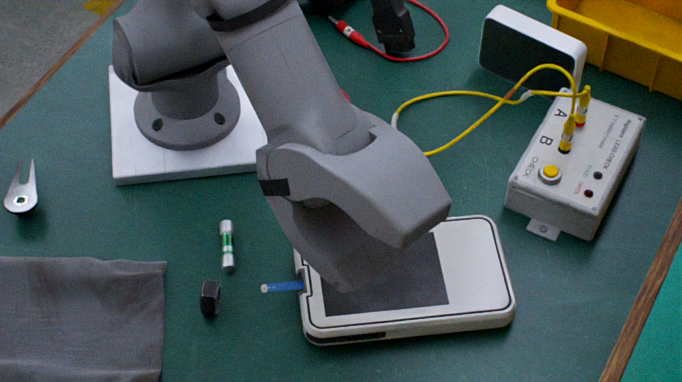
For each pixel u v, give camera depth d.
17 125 1.203
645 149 1.202
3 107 2.238
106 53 1.271
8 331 1.047
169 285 1.084
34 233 1.117
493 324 1.049
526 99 1.242
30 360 1.025
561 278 1.098
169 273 1.092
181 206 1.142
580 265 1.108
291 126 0.866
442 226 1.100
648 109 1.237
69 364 1.024
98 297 1.070
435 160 1.186
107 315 1.060
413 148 0.884
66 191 1.150
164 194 1.151
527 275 1.100
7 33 2.365
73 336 1.045
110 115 1.215
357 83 1.251
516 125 1.218
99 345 1.040
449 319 1.037
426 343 1.051
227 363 1.033
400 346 1.048
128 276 1.070
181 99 1.140
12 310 1.061
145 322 1.056
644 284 0.667
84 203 1.141
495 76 1.263
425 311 1.040
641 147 1.203
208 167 1.155
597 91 1.252
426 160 0.881
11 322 1.053
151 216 1.133
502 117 1.225
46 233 1.118
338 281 0.894
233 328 1.056
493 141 1.204
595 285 1.094
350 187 0.836
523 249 1.118
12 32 2.367
